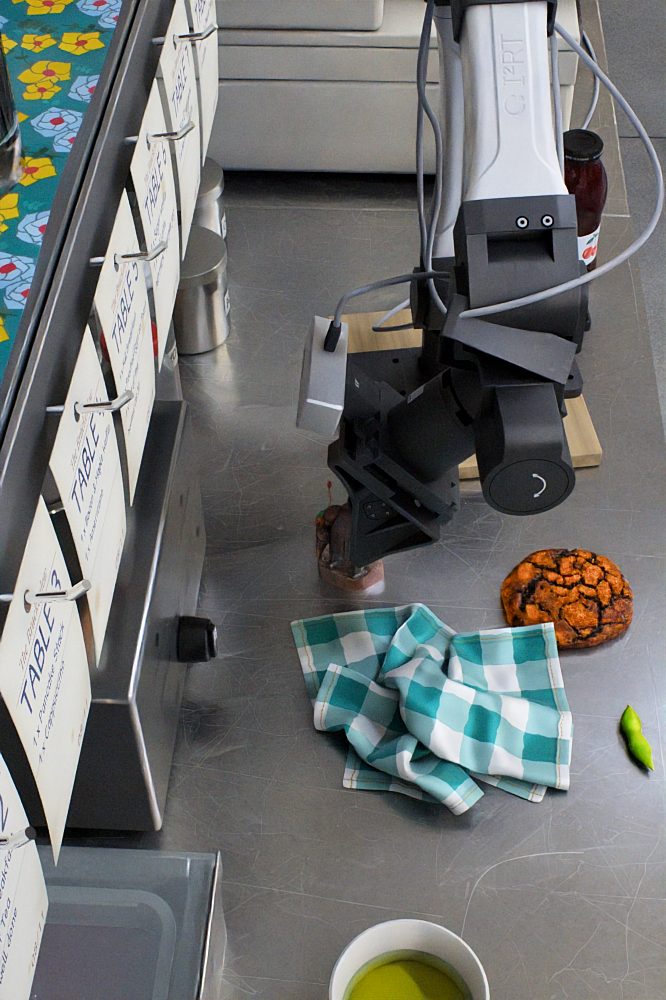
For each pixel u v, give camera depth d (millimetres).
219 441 1157
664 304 2670
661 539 1077
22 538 494
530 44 833
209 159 1282
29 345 515
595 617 1007
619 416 1170
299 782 936
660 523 1089
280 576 1058
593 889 880
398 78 1310
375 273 1305
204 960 743
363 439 916
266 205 1380
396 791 927
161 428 942
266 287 1293
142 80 683
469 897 878
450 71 950
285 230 1352
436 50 1287
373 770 940
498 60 830
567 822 913
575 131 1219
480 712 943
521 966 847
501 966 847
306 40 1287
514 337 841
